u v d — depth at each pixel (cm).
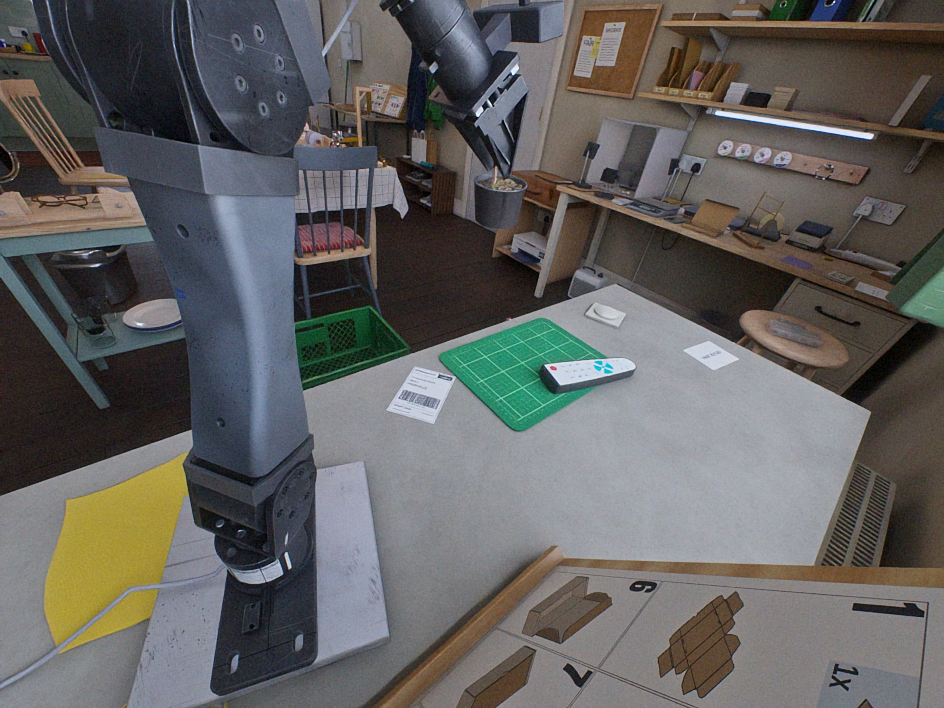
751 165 188.6
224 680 26.1
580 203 252.5
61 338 117.9
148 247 246.8
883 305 124.4
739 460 53.9
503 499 44.1
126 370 154.2
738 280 209.8
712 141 198.4
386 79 417.6
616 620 23.4
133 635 29.7
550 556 36.6
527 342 71.7
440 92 40.7
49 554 33.4
